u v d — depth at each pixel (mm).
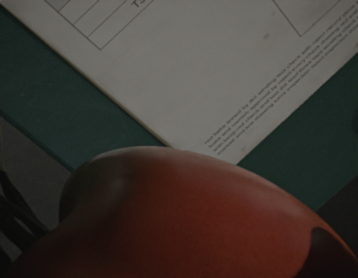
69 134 385
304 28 416
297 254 135
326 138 484
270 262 132
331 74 448
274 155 469
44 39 344
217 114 423
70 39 350
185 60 389
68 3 338
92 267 129
